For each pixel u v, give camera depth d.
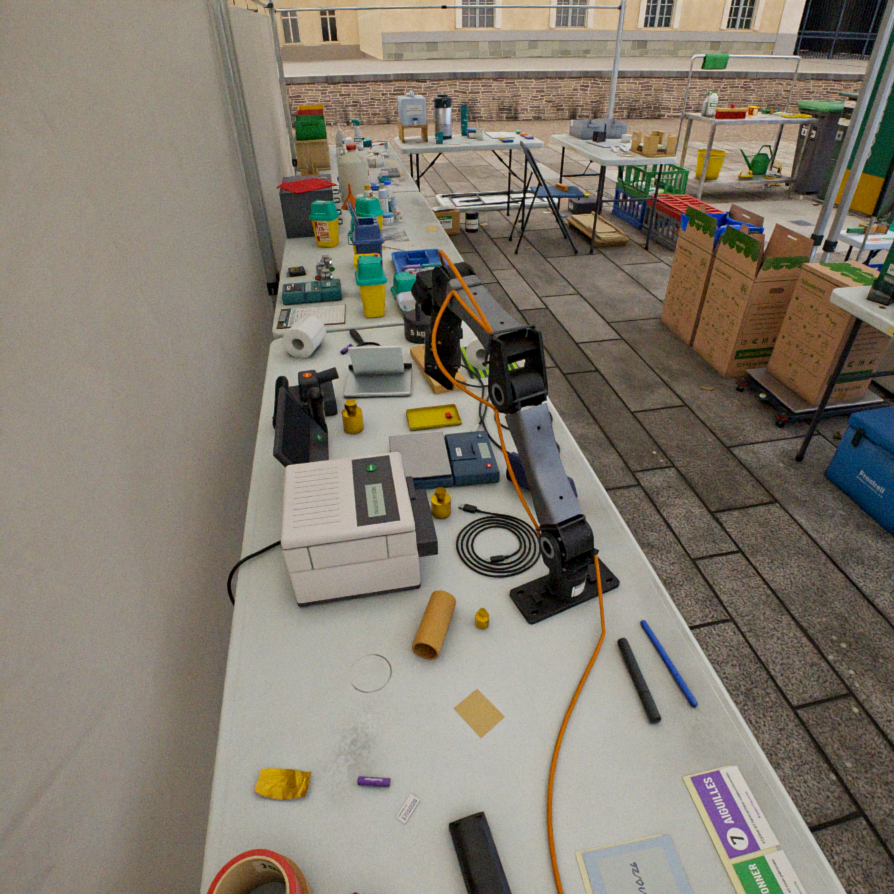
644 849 0.681
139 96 1.169
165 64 1.381
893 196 5.412
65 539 0.687
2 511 0.571
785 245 2.844
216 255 1.734
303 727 0.814
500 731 0.807
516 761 0.773
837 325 2.426
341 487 0.983
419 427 1.398
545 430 0.932
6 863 0.523
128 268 1.011
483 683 0.867
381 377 1.585
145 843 0.778
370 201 2.457
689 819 0.709
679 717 0.817
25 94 0.712
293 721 0.821
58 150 0.791
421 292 1.113
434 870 0.670
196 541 1.211
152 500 0.999
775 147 6.211
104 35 0.999
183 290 1.344
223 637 1.313
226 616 1.359
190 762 0.976
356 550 0.921
